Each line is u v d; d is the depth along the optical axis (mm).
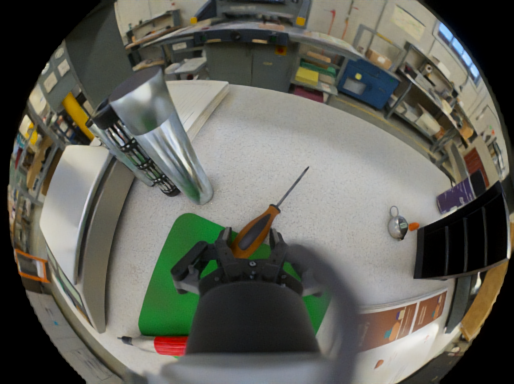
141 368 105
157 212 224
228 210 235
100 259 152
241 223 229
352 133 322
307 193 254
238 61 1261
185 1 886
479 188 106
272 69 1312
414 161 323
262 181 256
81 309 91
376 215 249
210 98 290
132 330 141
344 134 317
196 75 1901
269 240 212
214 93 297
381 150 314
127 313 153
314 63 1360
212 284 103
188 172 153
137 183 240
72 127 748
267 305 64
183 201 235
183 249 205
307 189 257
